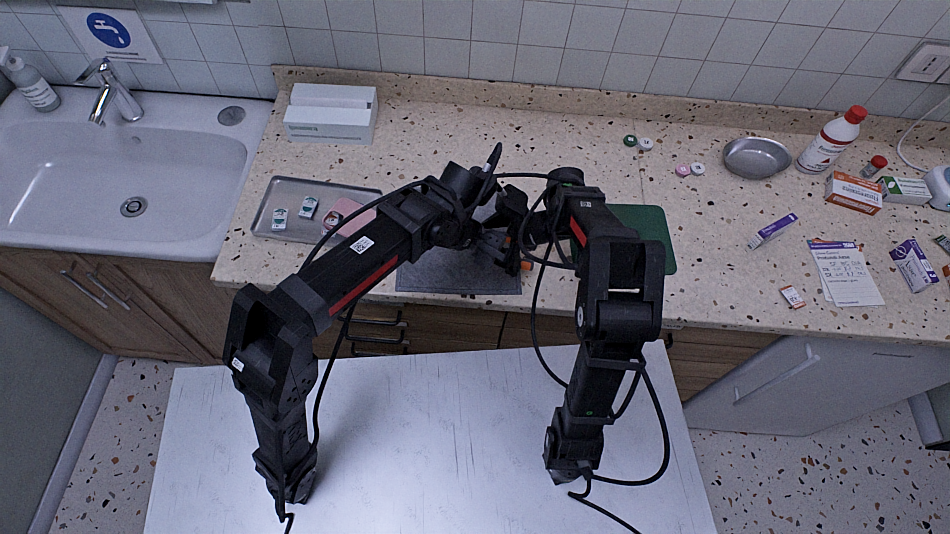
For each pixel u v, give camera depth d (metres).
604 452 0.867
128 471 1.620
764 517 1.613
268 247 1.020
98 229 1.238
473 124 1.204
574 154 1.168
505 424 0.885
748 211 1.104
